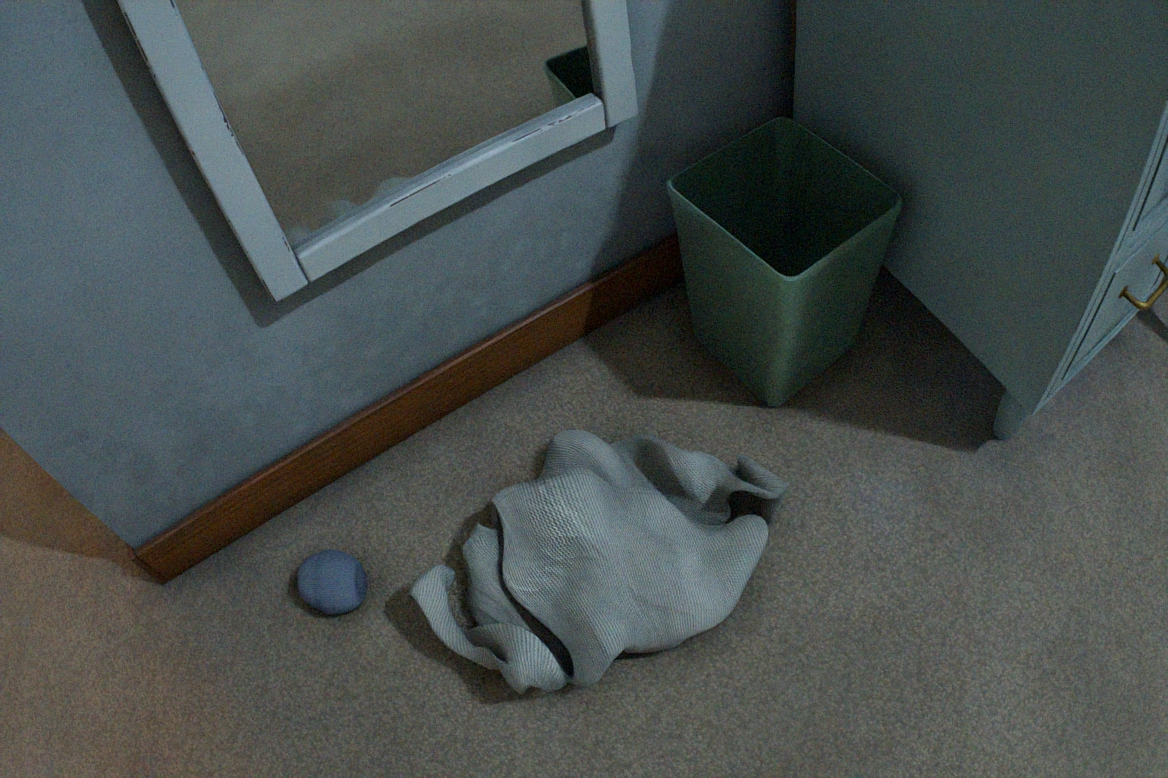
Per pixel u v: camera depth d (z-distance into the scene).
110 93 0.530
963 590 0.833
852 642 0.826
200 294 0.726
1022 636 0.790
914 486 0.912
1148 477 0.857
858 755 0.757
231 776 0.818
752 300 0.854
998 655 0.784
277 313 0.800
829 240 0.962
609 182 0.927
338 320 0.854
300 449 0.949
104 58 0.504
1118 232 0.574
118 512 0.849
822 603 0.855
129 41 0.509
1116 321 0.806
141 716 0.866
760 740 0.784
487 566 0.883
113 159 0.573
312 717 0.853
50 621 0.952
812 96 0.900
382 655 0.888
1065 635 0.778
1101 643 0.761
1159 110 0.458
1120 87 0.486
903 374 0.996
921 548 0.870
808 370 0.969
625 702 0.828
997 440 0.926
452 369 0.993
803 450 0.959
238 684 0.883
